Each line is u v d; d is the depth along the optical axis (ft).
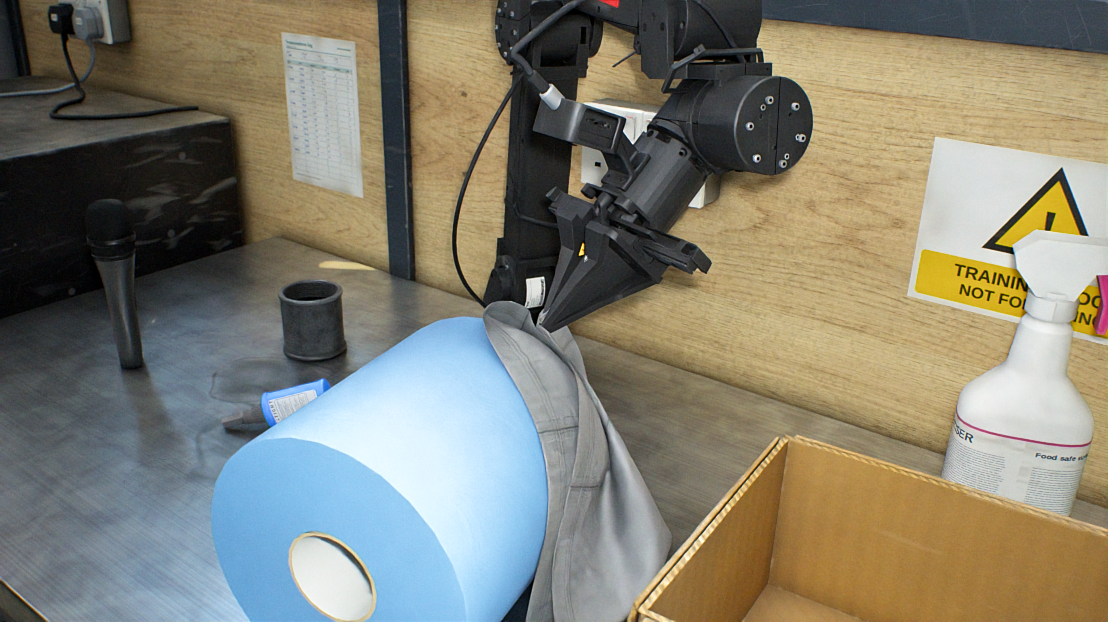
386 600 1.793
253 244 4.571
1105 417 2.627
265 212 4.739
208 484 2.676
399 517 1.699
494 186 3.756
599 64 3.289
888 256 2.872
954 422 2.435
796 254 3.056
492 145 3.698
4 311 3.960
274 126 4.488
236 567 1.963
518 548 1.878
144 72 5.028
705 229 3.233
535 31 1.892
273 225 4.731
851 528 2.149
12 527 2.460
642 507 2.225
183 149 4.456
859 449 2.946
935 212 2.744
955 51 2.580
